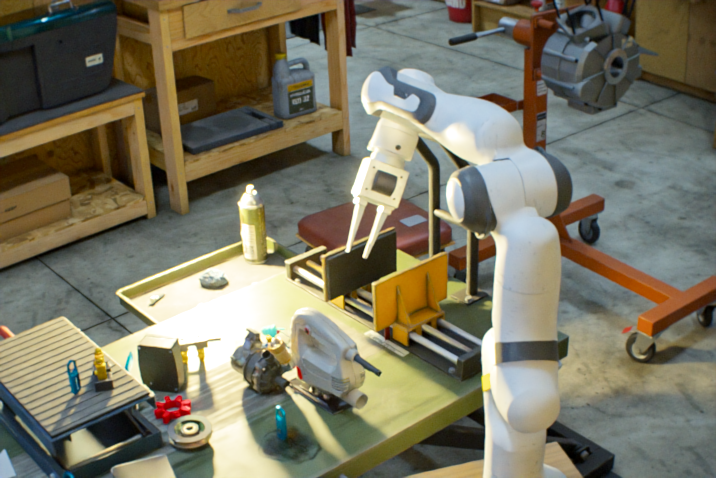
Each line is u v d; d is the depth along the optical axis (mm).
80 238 4250
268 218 4299
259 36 4921
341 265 2468
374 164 2156
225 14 4116
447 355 2296
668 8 5206
